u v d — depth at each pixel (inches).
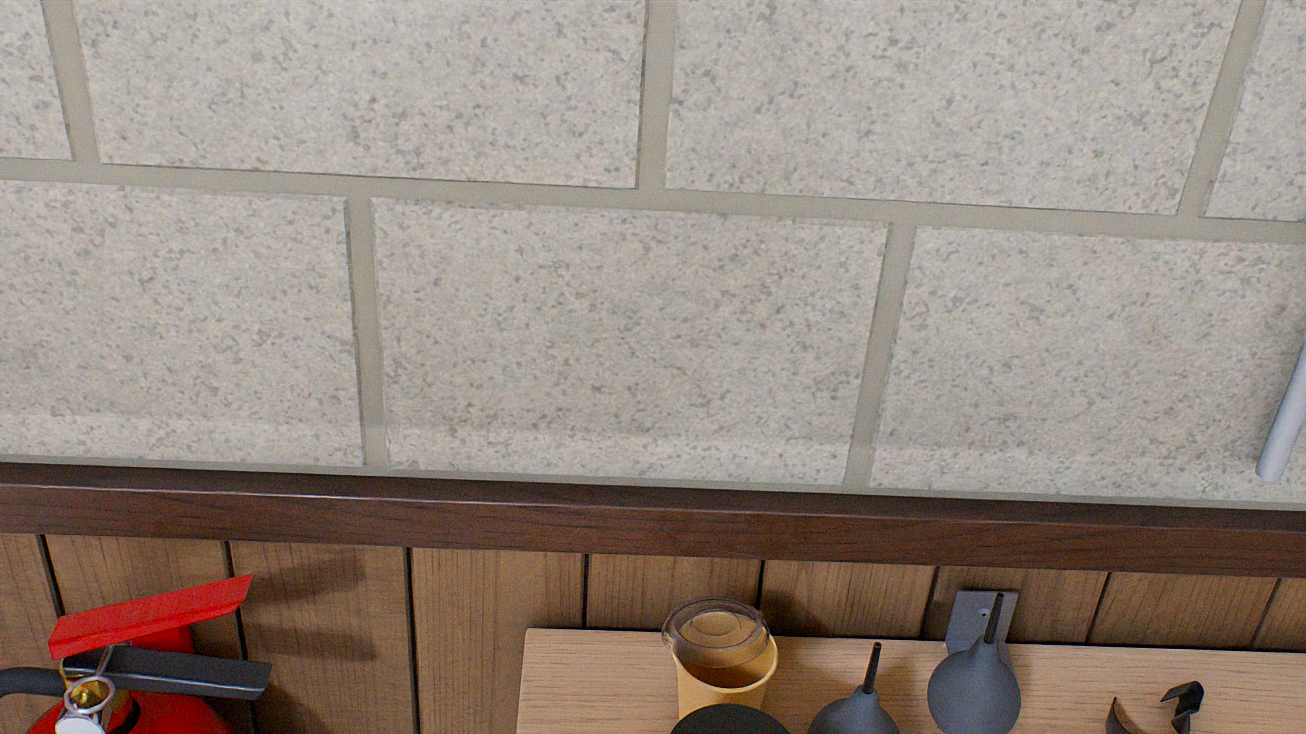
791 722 32.01
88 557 33.27
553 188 28.31
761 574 34.63
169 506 31.88
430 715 36.69
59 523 32.11
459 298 29.66
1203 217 28.94
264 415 31.36
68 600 34.07
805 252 29.17
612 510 32.20
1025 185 28.39
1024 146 27.89
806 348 30.58
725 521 32.46
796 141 27.75
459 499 32.02
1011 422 31.87
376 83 26.83
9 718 36.47
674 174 28.14
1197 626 35.35
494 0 25.93
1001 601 29.77
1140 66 26.94
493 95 27.02
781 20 26.31
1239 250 29.41
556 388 31.07
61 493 31.60
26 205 28.21
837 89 27.13
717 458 32.33
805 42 26.57
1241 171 28.27
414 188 28.25
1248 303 30.17
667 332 30.26
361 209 28.51
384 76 26.75
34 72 26.61
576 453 32.15
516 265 29.22
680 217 28.65
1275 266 29.65
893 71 26.93
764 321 30.15
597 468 32.42
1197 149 28.08
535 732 31.28
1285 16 26.40
